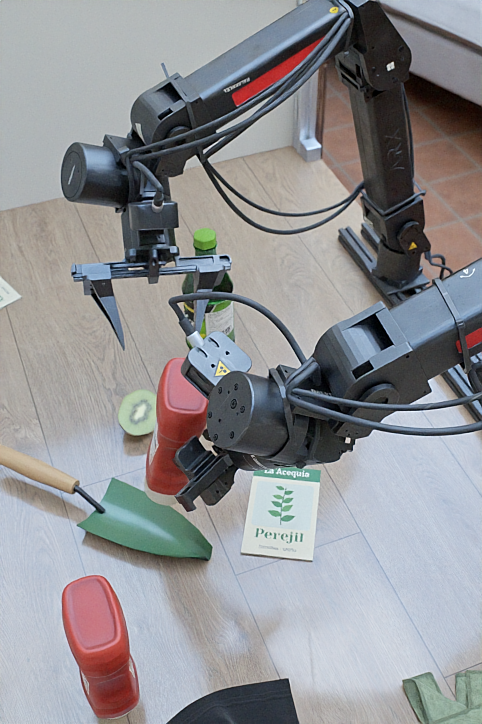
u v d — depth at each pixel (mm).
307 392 661
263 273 1326
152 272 941
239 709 862
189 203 1454
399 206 1143
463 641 911
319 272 1326
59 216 1434
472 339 678
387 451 1086
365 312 696
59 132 1389
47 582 966
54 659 903
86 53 1318
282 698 869
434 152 2837
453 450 1086
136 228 869
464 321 662
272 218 1422
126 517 1018
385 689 877
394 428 638
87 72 1339
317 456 713
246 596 950
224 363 762
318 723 854
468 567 971
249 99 935
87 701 872
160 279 1320
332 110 3028
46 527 1016
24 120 1354
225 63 927
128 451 1092
